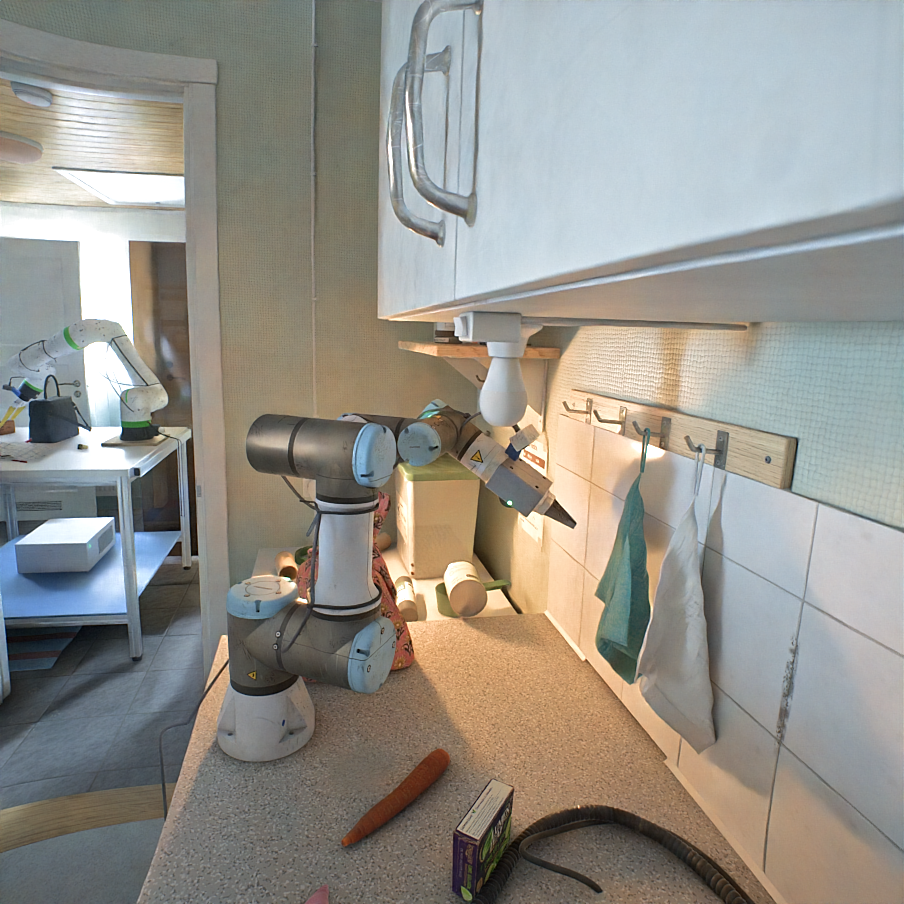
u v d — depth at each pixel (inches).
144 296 176.30
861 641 19.23
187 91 56.34
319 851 24.22
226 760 29.29
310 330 62.70
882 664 18.52
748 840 24.43
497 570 60.37
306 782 28.09
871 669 18.89
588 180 8.62
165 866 23.31
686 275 8.37
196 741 30.56
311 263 61.54
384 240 35.12
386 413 65.90
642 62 7.11
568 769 29.54
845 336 20.23
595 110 8.36
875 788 18.99
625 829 25.81
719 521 26.37
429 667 38.31
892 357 18.51
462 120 16.08
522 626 44.10
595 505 38.09
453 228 17.21
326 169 60.24
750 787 24.27
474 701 34.91
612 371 36.51
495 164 13.12
